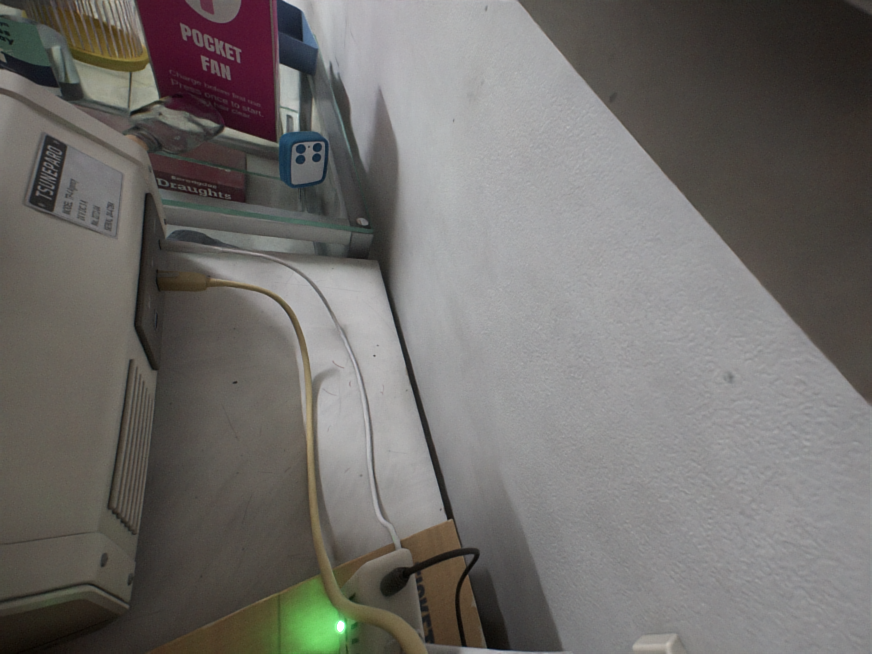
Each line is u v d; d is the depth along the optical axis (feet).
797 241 0.414
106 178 0.875
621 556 0.639
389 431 1.205
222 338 1.122
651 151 0.557
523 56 0.795
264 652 0.673
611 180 0.620
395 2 1.388
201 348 1.080
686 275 0.521
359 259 1.574
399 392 1.305
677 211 0.527
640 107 0.569
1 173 0.718
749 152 0.450
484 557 1.040
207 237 1.892
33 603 0.505
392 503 1.085
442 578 0.863
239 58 1.326
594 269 0.659
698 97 0.497
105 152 0.909
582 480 0.708
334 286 1.429
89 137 0.897
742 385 0.467
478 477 1.047
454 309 1.121
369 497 1.064
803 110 0.407
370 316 1.431
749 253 0.454
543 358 0.787
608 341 0.641
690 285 0.517
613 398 0.638
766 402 0.446
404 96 1.378
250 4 1.237
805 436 0.417
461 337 1.092
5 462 0.546
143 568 0.800
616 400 0.633
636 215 0.583
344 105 2.152
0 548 0.504
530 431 0.836
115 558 0.637
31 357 0.620
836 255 0.388
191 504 0.883
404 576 0.549
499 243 0.904
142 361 0.832
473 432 1.059
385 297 1.524
